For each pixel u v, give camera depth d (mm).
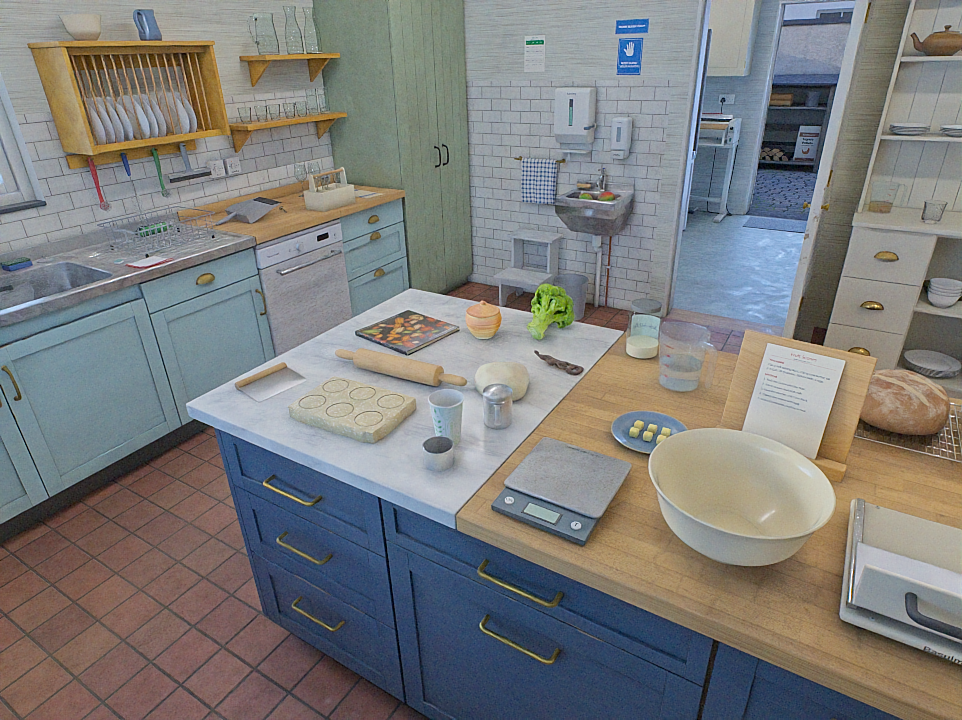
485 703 1421
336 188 3512
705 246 5626
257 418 1471
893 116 3071
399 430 1407
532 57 3952
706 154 6583
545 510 1117
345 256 3593
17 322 2226
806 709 937
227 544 2346
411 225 4061
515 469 1215
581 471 1203
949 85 2913
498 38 4024
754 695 980
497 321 1806
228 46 3310
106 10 2767
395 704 1749
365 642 1617
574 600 1117
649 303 1659
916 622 793
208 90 3091
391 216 3873
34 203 2678
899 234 2912
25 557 2315
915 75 2964
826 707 915
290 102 3737
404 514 1292
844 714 903
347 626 1636
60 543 2377
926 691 809
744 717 1011
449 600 1331
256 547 1723
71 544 2370
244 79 3436
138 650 1934
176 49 2872
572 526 1076
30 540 2397
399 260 4040
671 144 3715
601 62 3741
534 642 1230
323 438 1386
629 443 1312
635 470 1249
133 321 2586
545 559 1062
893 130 2971
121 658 1910
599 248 4161
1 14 2448
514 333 1870
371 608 1514
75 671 1874
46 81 2585
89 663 1897
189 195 3303
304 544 1580
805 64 8571
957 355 3333
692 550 1047
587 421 1418
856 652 864
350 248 3615
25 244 2692
